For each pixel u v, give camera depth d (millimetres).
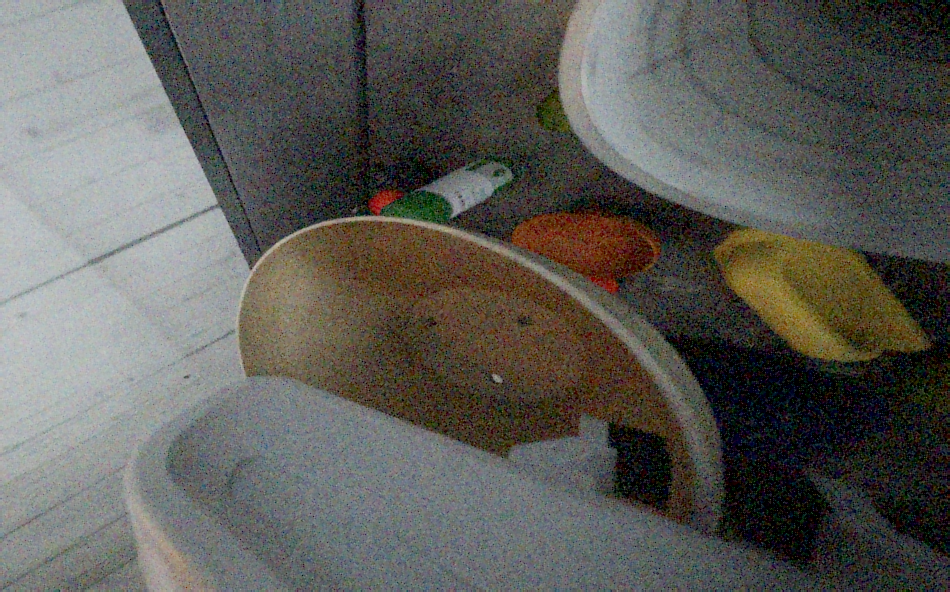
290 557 58
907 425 308
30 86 342
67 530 1018
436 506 65
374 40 451
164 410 842
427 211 386
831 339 258
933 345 268
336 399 105
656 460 79
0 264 439
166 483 69
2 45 315
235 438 90
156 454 80
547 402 169
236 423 96
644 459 80
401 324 237
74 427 721
